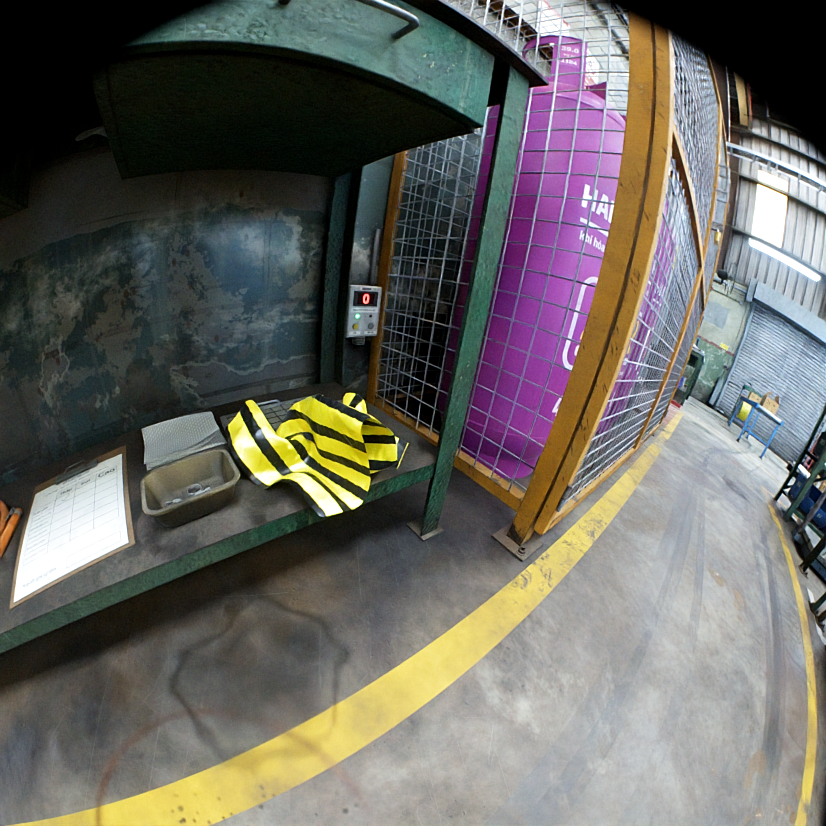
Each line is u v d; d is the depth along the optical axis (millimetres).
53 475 359
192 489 386
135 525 324
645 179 199
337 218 512
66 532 277
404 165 494
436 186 575
